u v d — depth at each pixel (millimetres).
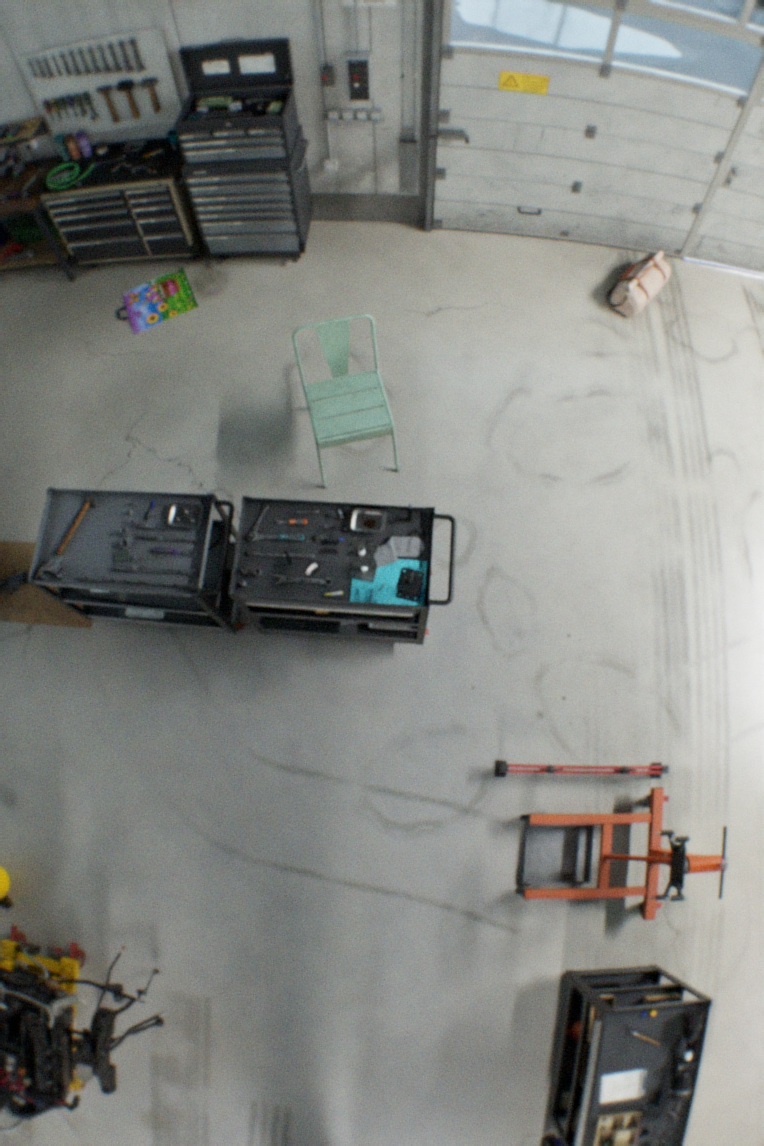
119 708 3695
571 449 4160
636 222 4402
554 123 3667
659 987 2701
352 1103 2968
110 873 3397
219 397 4307
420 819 3502
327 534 3086
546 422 4220
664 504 4042
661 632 3795
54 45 3069
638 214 4323
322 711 3690
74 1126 2836
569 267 4632
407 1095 2984
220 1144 2853
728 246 4439
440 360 4369
